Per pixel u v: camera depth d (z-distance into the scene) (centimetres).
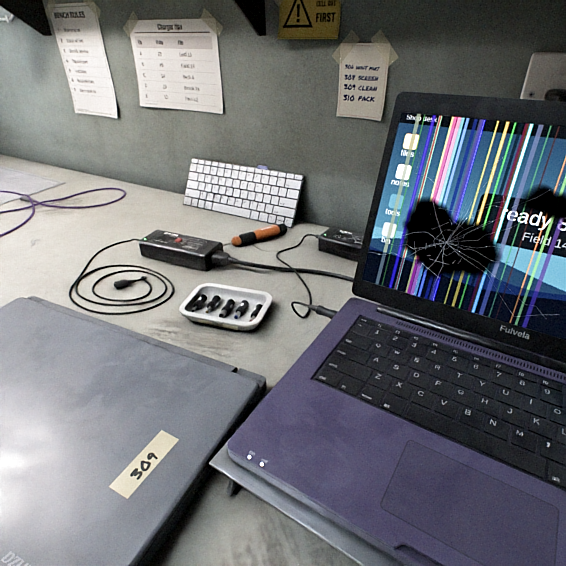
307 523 27.1
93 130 97.0
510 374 35.8
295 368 36.7
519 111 35.6
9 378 41.2
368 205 70.1
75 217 81.0
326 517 27.0
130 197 89.5
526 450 29.6
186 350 44.6
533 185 35.9
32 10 82.4
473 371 36.0
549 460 28.9
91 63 86.6
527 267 36.8
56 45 89.6
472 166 38.1
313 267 63.0
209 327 51.4
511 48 50.2
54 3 83.8
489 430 30.9
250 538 30.5
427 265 41.2
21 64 98.7
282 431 31.2
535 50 49.1
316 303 55.1
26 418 37.0
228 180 80.2
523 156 36.0
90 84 89.9
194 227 76.0
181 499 30.8
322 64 62.6
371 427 31.3
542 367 36.1
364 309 43.8
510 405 32.8
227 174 80.3
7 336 46.7
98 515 29.6
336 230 67.1
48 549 27.8
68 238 73.3
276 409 32.9
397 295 42.9
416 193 40.9
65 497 30.8
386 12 55.1
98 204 85.3
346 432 31.0
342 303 55.0
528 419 31.8
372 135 64.0
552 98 45.8
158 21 73.5
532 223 36.2
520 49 49.8
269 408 33.0
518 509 25.9
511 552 23.9
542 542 24.3
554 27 47.3
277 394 34.2
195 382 40.2
